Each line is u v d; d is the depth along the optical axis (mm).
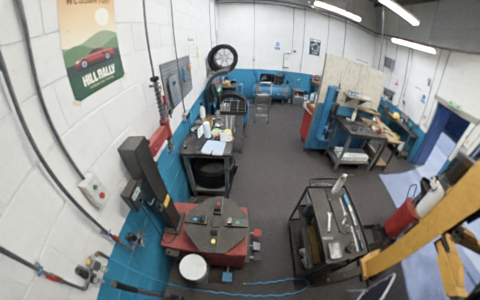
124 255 811
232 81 4229
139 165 819
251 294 1301
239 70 4941
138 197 803
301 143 3365
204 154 1753
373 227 1590
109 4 452
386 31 2257
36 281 154
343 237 996
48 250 284
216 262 1422
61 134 436
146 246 1101
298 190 2380
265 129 3850
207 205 1452
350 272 1221
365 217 1810
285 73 4805
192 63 2100
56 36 255
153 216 1262
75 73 445
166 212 1151
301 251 1461
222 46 2734
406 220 1019
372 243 1428
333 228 1078
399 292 636
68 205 464
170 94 1427
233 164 2228
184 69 1666
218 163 2654
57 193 412
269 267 1531
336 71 1995
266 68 4791
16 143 205
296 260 1448
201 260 1175
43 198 330
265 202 2254
